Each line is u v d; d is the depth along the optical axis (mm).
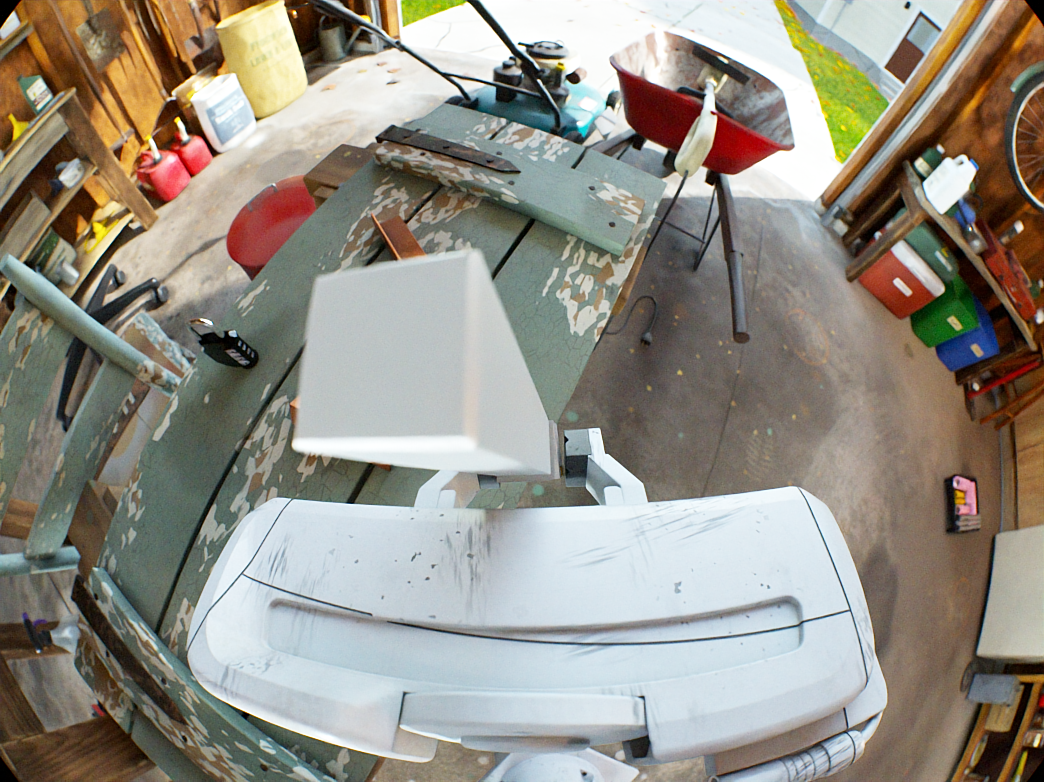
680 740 54
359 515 111
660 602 83
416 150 397
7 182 357
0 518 132
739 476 1022
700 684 64
